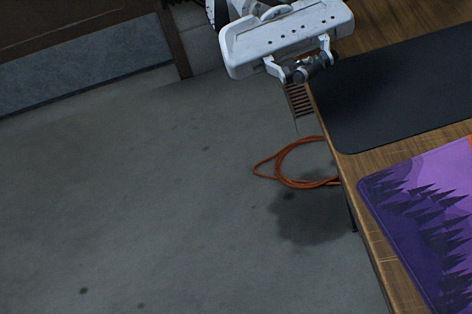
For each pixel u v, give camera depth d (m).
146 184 2.771
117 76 3.388
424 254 0.966
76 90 3.400
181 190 2.691
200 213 2.572
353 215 2.125
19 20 3.187
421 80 1.245
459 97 1.185
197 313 2.237
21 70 3.311
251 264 2.331
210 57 3.215
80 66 3.339
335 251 2.278
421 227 1.003
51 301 2.436
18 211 2.857
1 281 2.575
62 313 2.381
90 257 2.550
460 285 0.912
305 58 1.175
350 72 1.317
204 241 2.464
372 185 1.090
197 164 2.780
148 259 2.469
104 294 2.398
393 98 1.229
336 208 2.415
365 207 1.061
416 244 0.983
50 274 2.537
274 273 2.277
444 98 1.194
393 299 0.927
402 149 1.132
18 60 3.284
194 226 2.531
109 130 3.108
